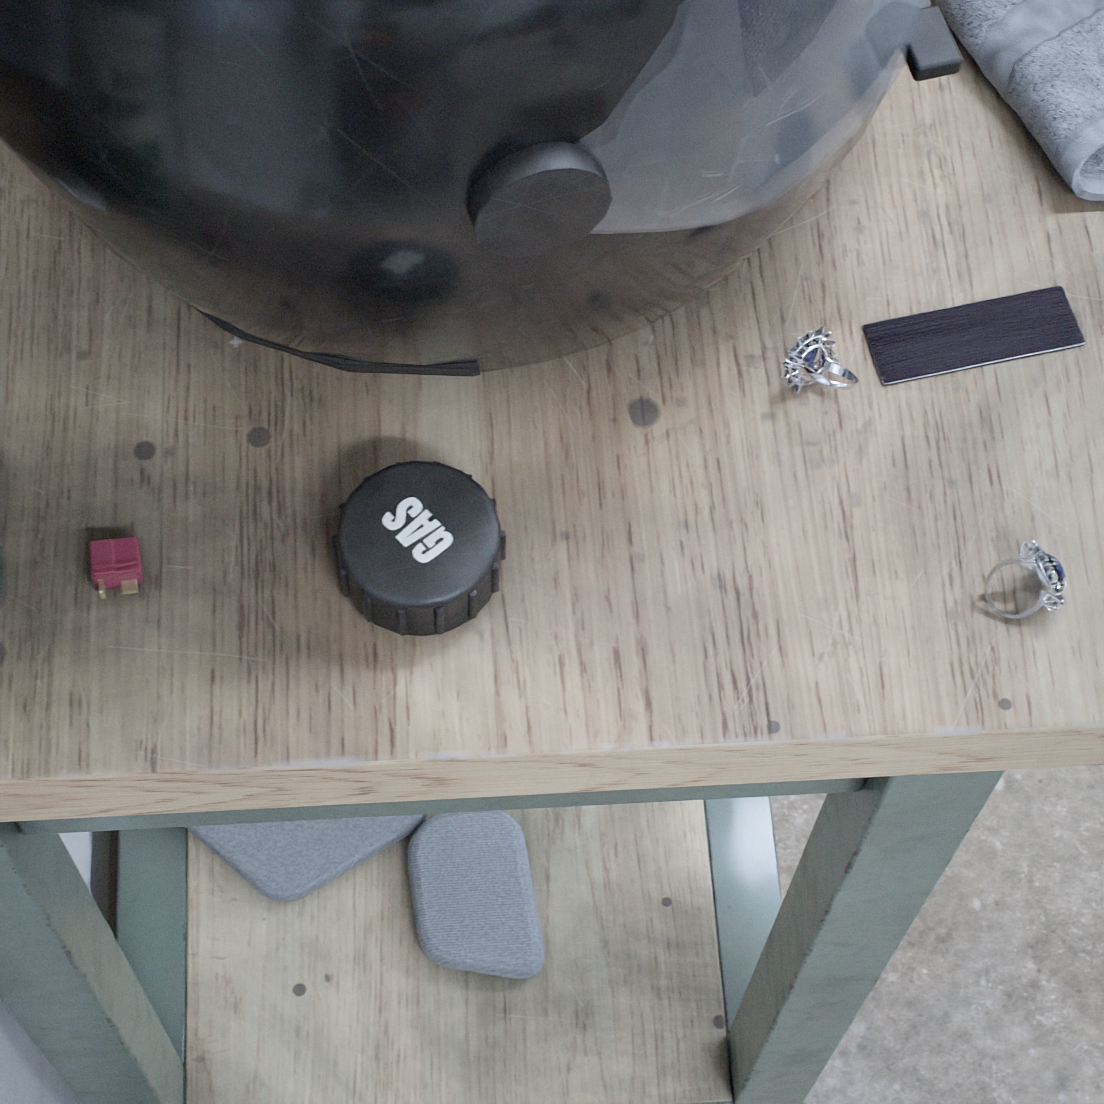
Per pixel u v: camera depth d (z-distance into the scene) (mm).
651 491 734
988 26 807
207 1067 1336
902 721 699
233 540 721
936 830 880
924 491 737
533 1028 1353
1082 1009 1573
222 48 575
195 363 751
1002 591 721
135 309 761
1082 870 1621
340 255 636
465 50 577
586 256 661
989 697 704
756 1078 1273
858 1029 1562
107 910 1470
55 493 727
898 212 789
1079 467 743
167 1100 1252
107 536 720
